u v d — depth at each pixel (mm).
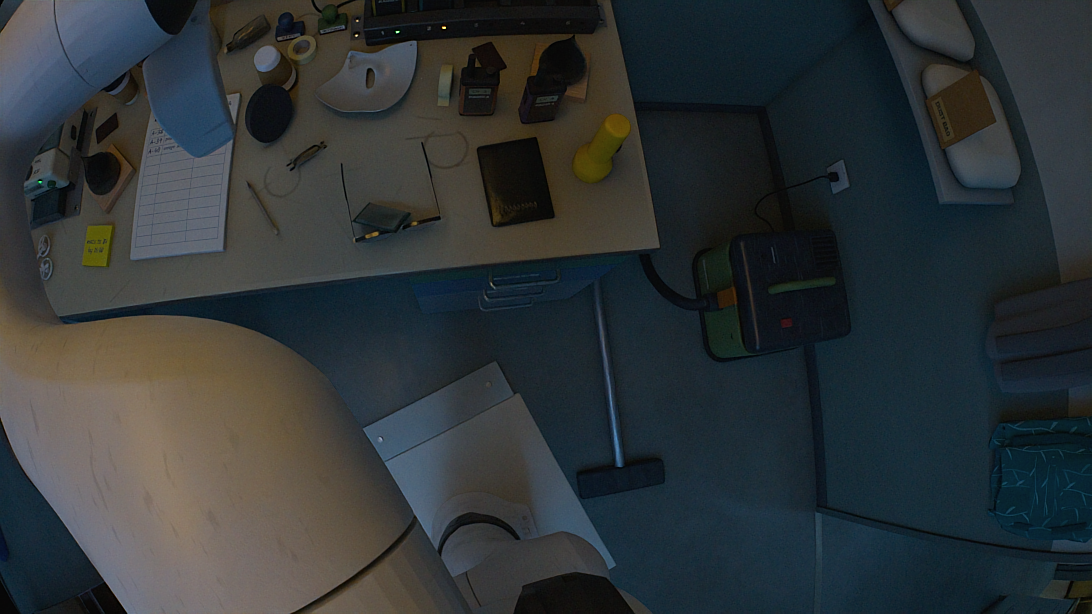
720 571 1652
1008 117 843
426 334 1604
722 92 1739
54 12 110
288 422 122
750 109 1878
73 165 734
